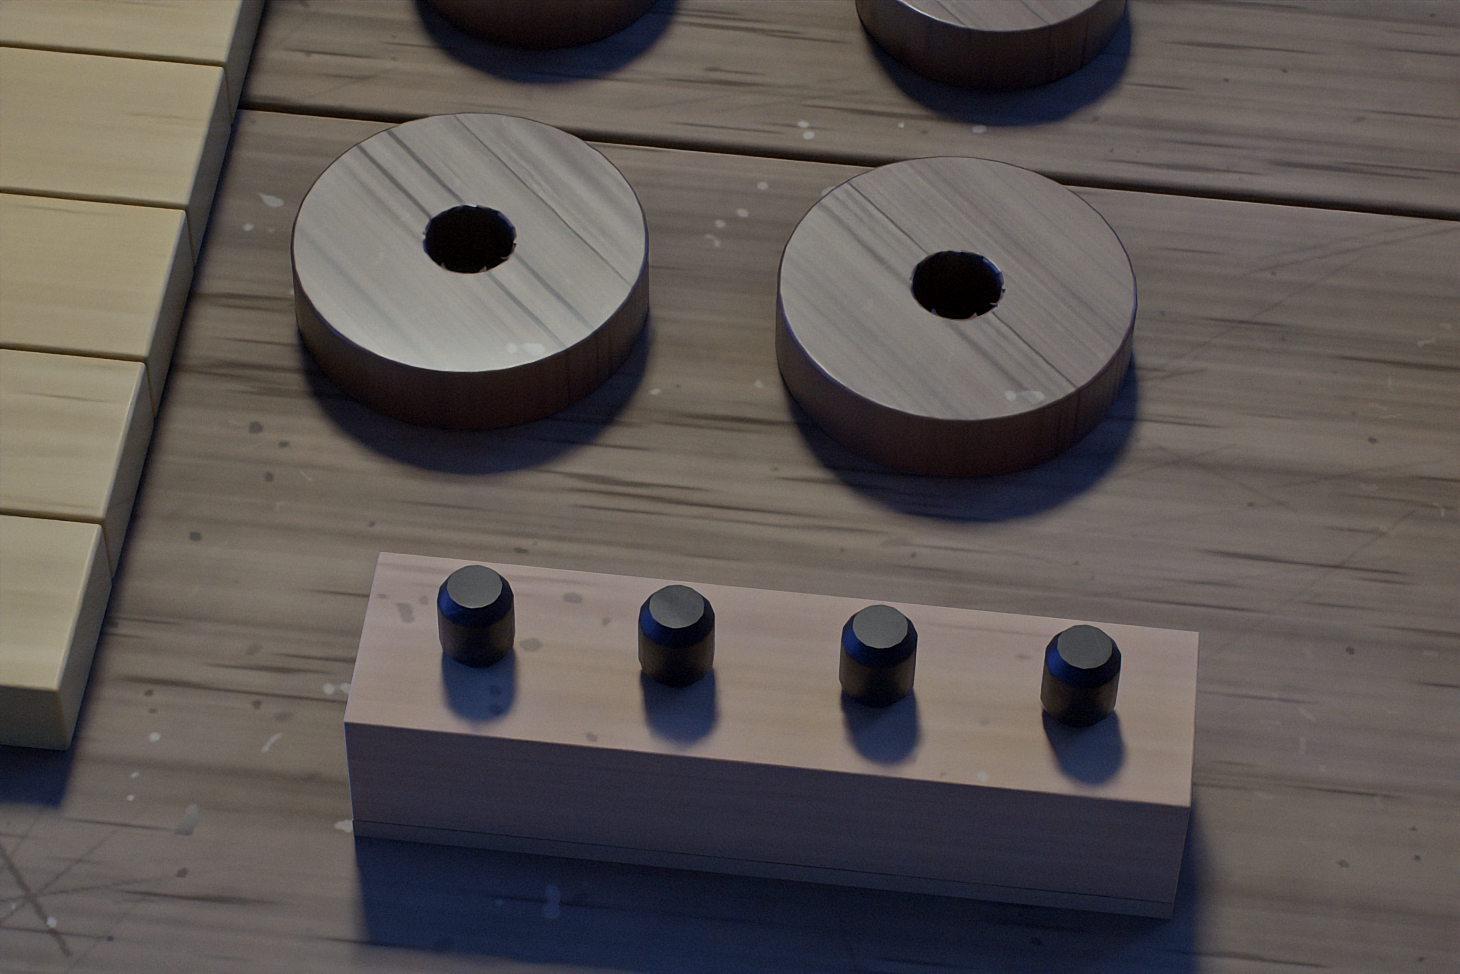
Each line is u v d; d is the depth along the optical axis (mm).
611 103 548
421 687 461
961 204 522
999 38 542
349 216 520
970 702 461
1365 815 479
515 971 464
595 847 471
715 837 467
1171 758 456
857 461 510
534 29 551
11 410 498
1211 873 473
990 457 506
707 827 466
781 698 461
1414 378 520
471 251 527
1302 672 491
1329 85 552
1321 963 466
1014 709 460
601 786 462
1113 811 455
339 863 472
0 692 473
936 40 545
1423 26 559
